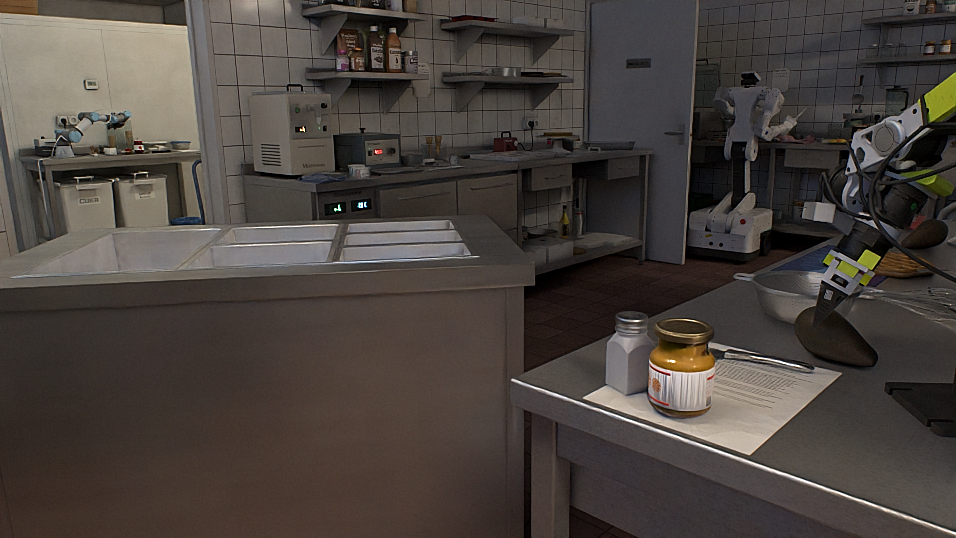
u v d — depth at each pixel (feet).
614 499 2.946
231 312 4.682
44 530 4.838
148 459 4.832
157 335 4.644
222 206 11.561
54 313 4.513
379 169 11.776
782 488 2.205
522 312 4.992
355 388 4.937
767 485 2.239
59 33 18.679
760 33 20.405
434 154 14.660
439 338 4.944
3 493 4.735
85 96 19.361
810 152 17.936
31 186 18.505
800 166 18.171
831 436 2.427
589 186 18.982
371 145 11.703
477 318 4.952
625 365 2.756
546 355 11.328
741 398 2.746
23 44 18.128
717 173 22.094
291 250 5.667
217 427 4.852
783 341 3.396
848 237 3.059
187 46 21.171
